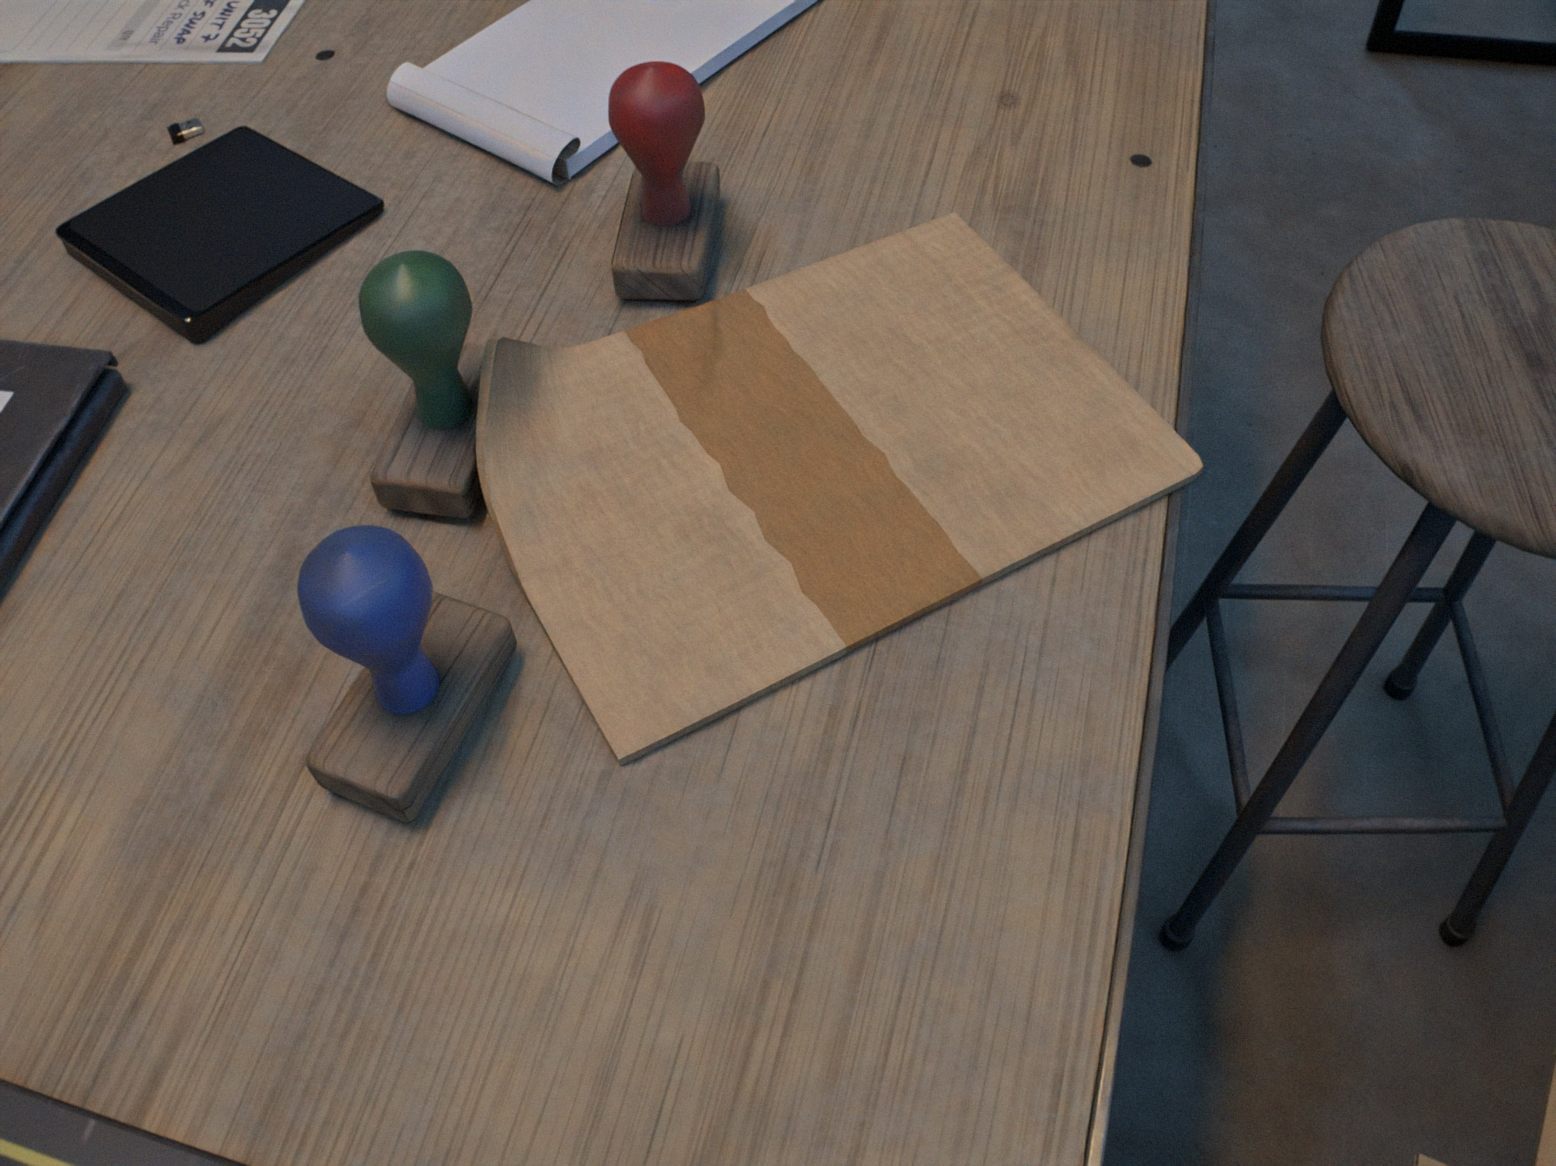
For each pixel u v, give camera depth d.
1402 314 0.906
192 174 0.529
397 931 0.349
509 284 0.495
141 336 0.484
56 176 0.546
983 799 0.370
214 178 0.527
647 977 0.342
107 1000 0.337
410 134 0.553
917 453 0.437
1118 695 0.389
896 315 0.475
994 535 0.418
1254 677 1.505
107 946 0.346
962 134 0.546
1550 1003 1.271
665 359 0.462
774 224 0.512
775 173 0.531
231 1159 0.311
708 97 0.563
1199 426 1.728
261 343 0.480
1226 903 1.348
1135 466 0.433
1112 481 0.430
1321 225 1.968
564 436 0.437
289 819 0.368
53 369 0.449
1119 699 0.388
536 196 0.525
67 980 0.340
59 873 0.358
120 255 0.494
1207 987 1.296
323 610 0.320
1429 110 2.152
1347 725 1.466
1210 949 1.319
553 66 0.563
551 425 0.438
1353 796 1.415
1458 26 2.315
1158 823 1.402
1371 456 1.697
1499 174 2.052
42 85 0.589
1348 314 0.904
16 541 0.418
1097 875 0.356
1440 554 1.603
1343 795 1.416
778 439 0.442
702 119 0.452
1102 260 0.499
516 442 0.426
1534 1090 1.220
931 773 0.375
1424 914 1.333
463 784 0.375
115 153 0.554
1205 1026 1.273
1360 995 1.285
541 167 0.522
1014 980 0.340
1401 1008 1.275
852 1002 0.337
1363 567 1.593
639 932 0.349
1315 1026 1.269
